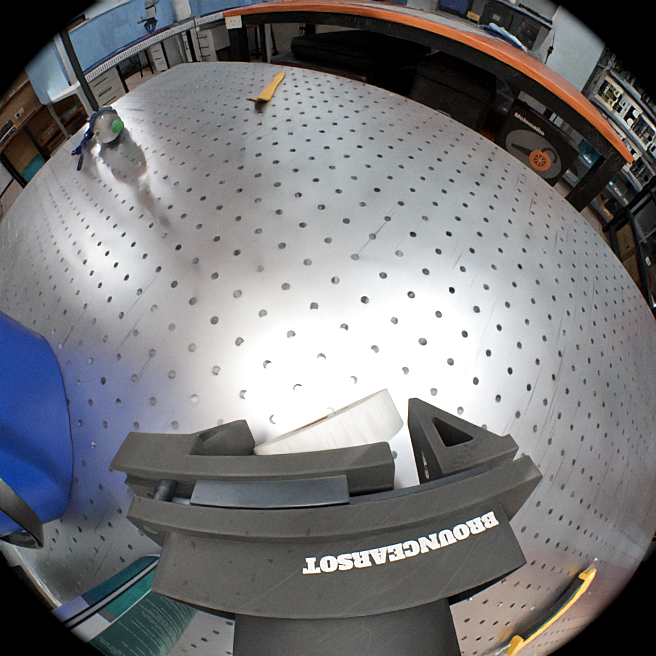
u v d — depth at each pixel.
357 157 0.239
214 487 0.057
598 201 1.304
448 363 0.187
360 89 0.300
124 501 0.135
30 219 0.225
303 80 0.309
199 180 0.226
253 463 0.062
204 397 0.165
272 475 0.058
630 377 0.175
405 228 0.211
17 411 0.088
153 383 0.166
